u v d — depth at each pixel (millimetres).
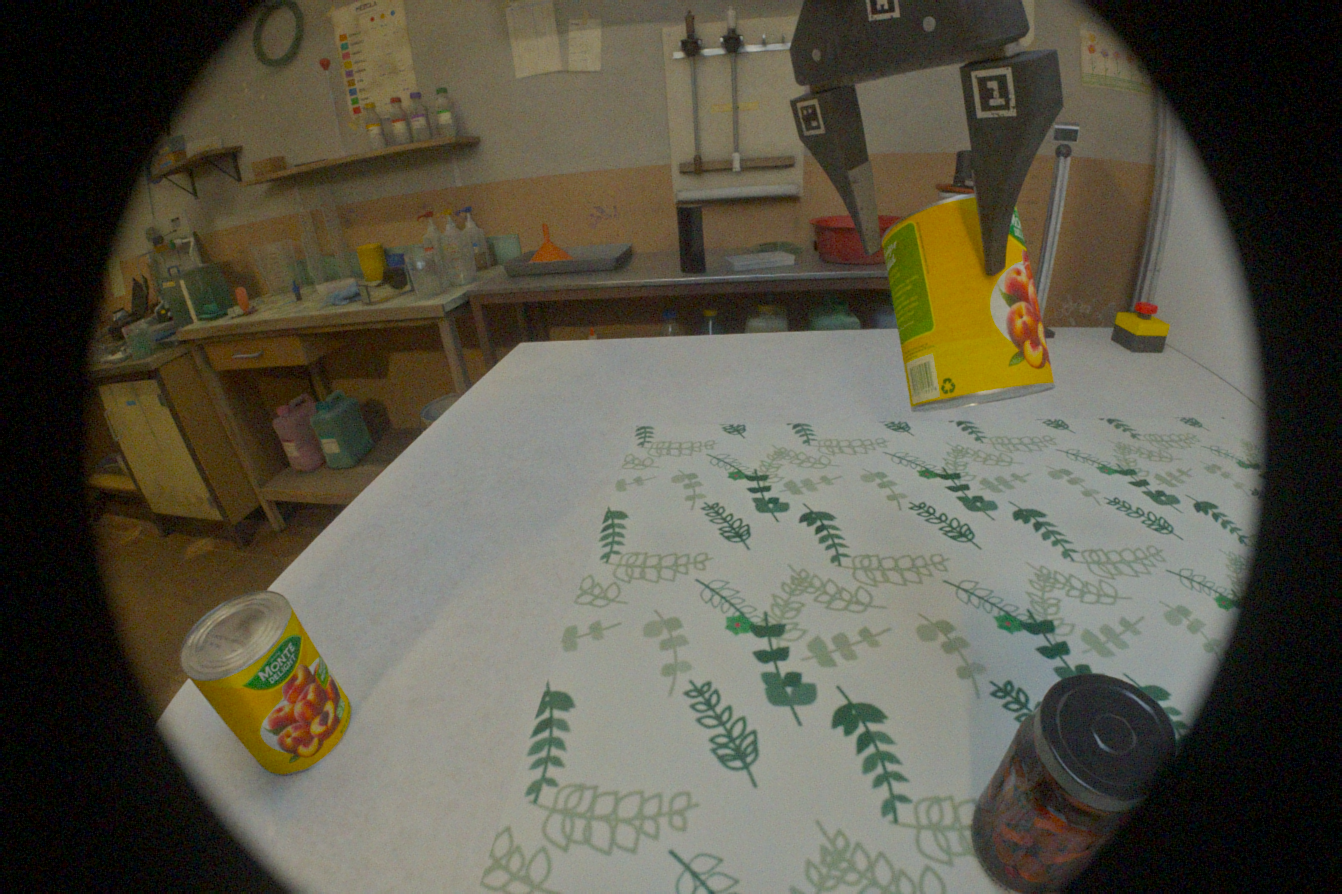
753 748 315
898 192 1573
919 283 265
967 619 386
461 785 303
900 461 590
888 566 445
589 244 1789
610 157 1645
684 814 282
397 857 262
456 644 404
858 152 276
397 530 544
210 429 1719
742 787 293
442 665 386
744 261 1380
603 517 540
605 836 273
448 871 257
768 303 1449
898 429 655
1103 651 341
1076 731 195
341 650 401
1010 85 173
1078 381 743
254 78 1625
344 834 272
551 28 1477
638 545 495
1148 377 740
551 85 1561
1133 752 180
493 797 296
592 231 1767
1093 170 1437
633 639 398
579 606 432
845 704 335
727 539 494
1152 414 637
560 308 1915
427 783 303
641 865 259
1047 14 1253
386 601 450
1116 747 184
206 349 1599
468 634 413
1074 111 1370
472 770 311
